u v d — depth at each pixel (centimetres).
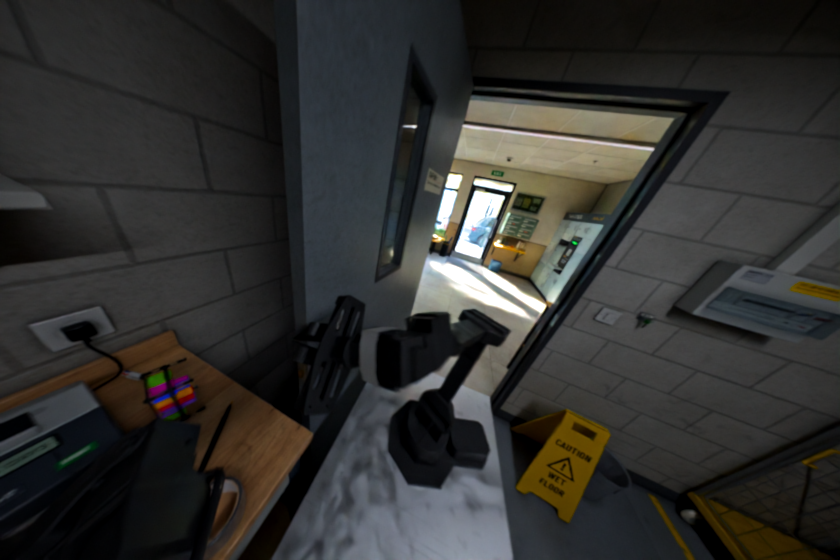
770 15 57.9
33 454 29.3
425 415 49.8
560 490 104.0
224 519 34.1
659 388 103.2
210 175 56.9
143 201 47.0
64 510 14.4
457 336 27.6
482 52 82.7
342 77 29.9
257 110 62.6
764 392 88.4
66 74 34.4
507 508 104.1
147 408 45.6
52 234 37.9
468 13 80.1
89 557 12.5
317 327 26.5
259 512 36.3
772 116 63.6
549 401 129.3
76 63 34.9
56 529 14.1
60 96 34.5
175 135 48.3
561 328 110.4
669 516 115.5
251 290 80.7
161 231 51.3
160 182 48.5
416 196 72.8
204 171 55.4
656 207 80.3
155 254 51.7
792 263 70.7
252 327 86.9
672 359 96.6
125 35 38.3
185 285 59.7
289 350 116.0
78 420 33.2
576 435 100.3
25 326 38.3
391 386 18.1
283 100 26.9
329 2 24.8
